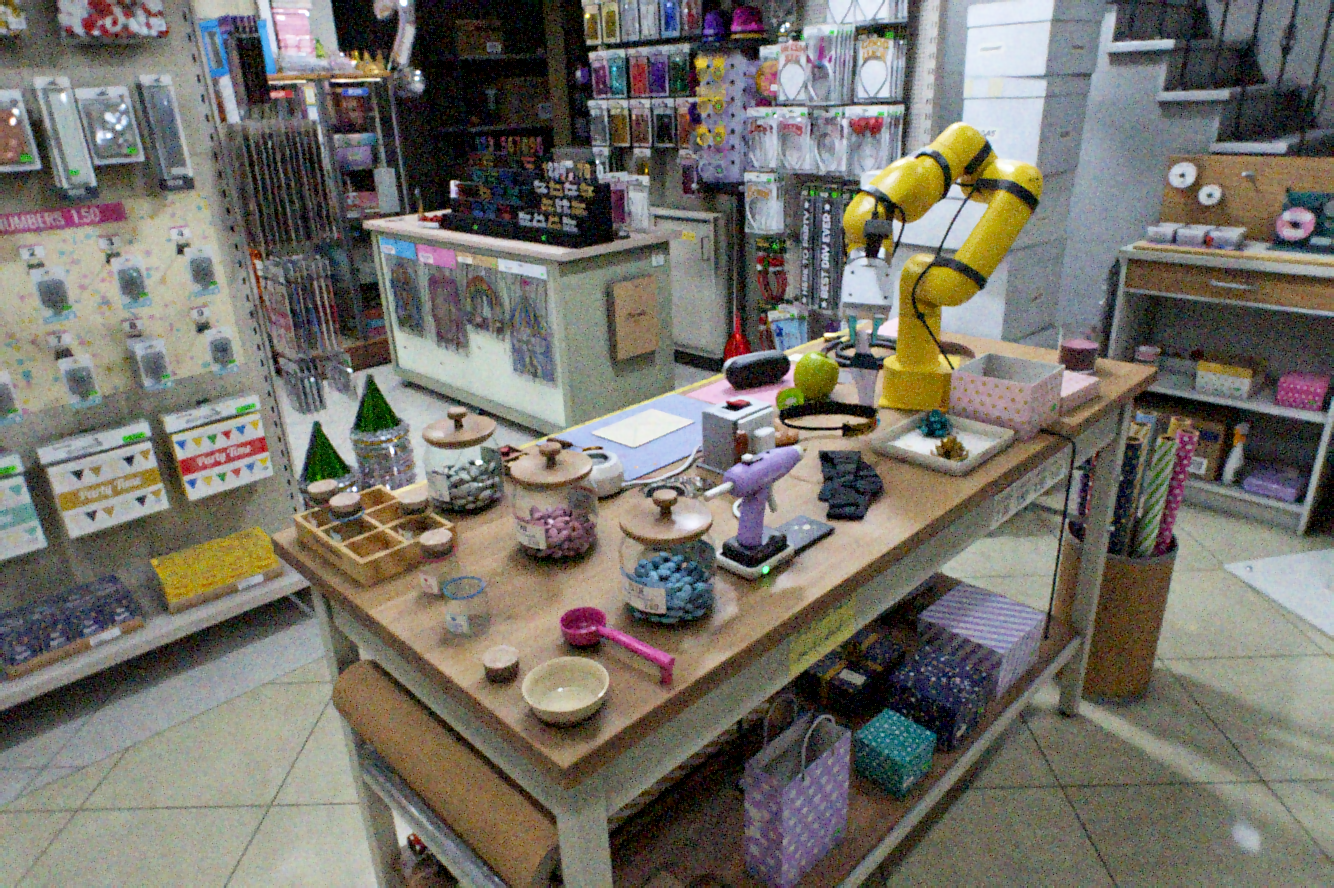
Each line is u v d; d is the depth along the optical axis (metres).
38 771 2.136
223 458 2.567
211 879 1.817
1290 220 2.907
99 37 2.131
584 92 6.172
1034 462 1.472
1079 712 2.184
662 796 1.634
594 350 3.765
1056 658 2.000
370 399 2.993
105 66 2.202
